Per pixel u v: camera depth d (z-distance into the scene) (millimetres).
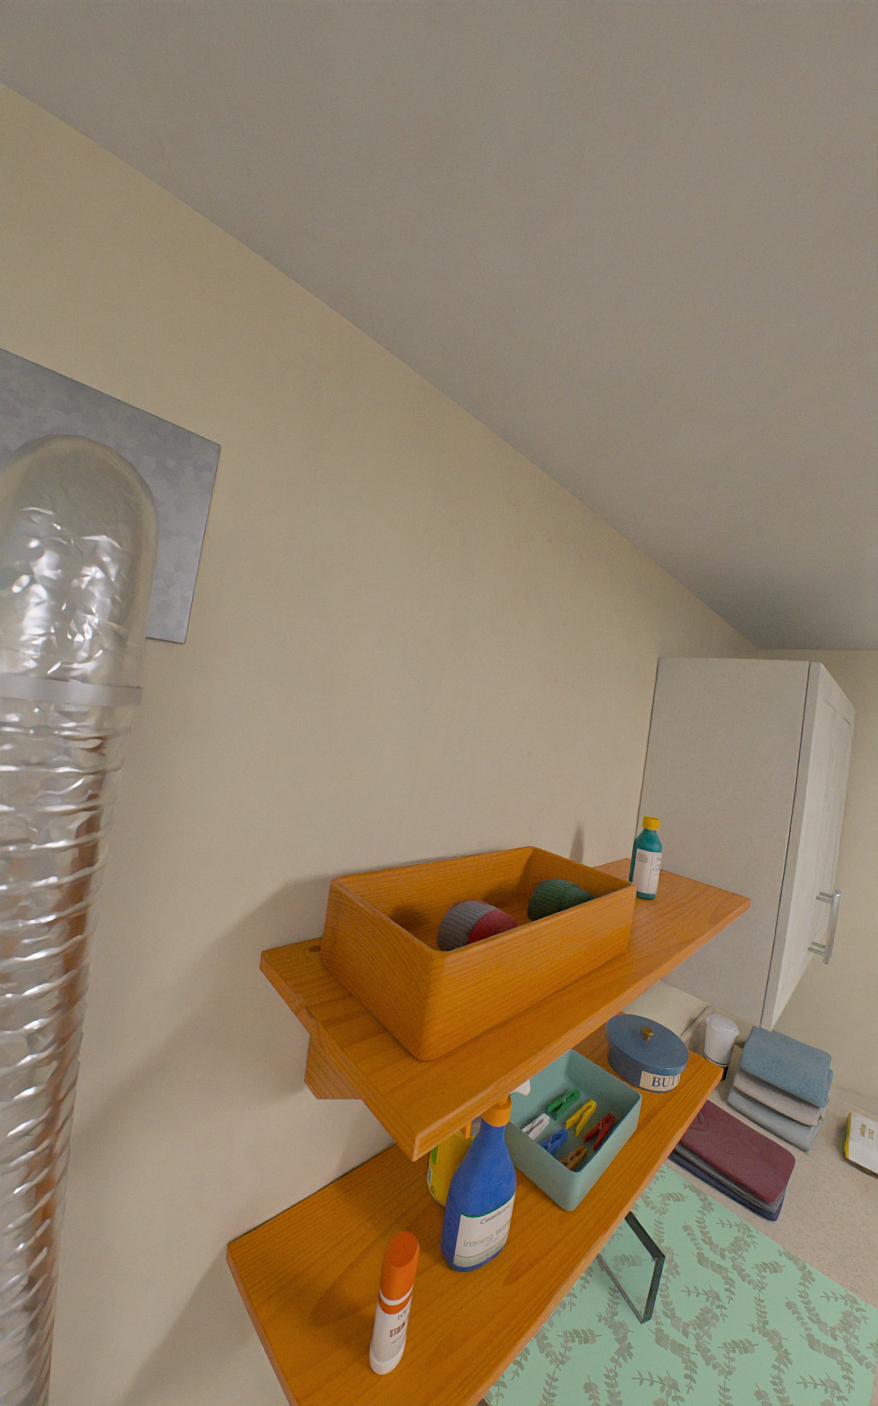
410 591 560
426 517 569
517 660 711
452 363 518
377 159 315
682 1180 1004
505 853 644
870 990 1336
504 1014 398
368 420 502
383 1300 365
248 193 349
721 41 222
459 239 370
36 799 247
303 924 493
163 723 388
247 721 438
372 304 450
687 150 281
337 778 510
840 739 1236
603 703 905
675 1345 679
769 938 841
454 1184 474
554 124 279
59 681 248
